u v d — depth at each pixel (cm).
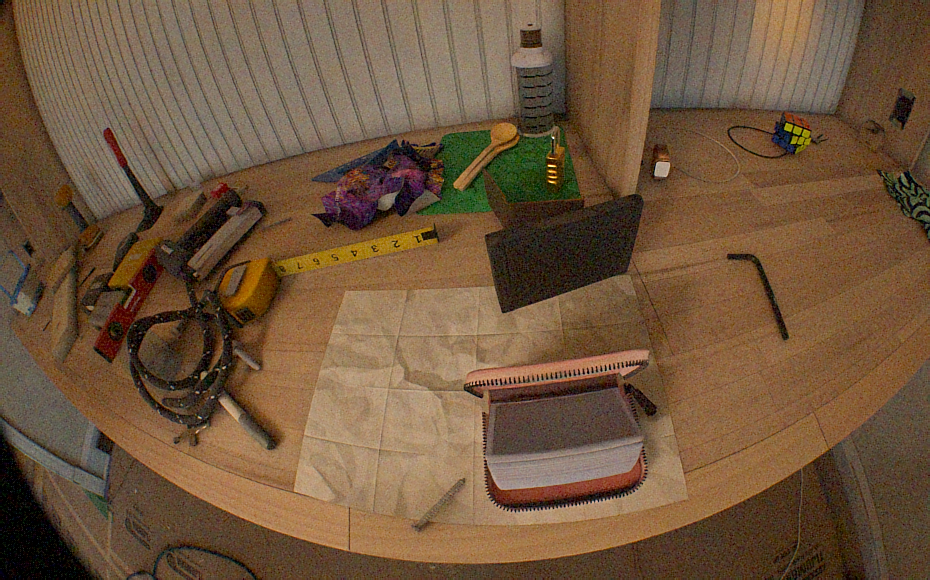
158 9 27.6
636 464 17.2
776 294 26.3
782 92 59.3
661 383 21.8
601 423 16.6
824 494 52.1
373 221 39.2
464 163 47.5
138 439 12.9
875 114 49.0
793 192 38.3
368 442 19.2
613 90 33.4
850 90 55.5
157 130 44.0
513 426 17.4
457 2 44.2
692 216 36.1
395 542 13.5
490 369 15.8
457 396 22.4
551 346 25.4
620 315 27.0
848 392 16.8
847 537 32.6
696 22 48.7
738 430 17.8
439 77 52.7
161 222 44.8
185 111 44.1
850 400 16.2
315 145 57.3
